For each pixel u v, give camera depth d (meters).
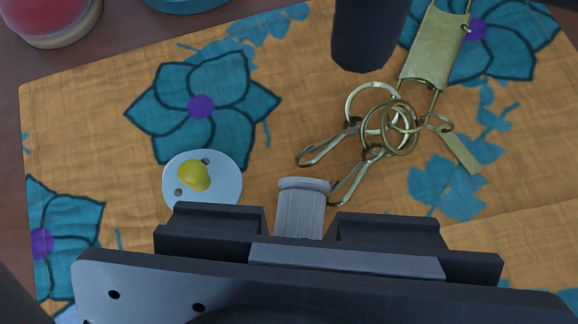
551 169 0.186
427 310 0.077
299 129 0.235
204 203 0.129
